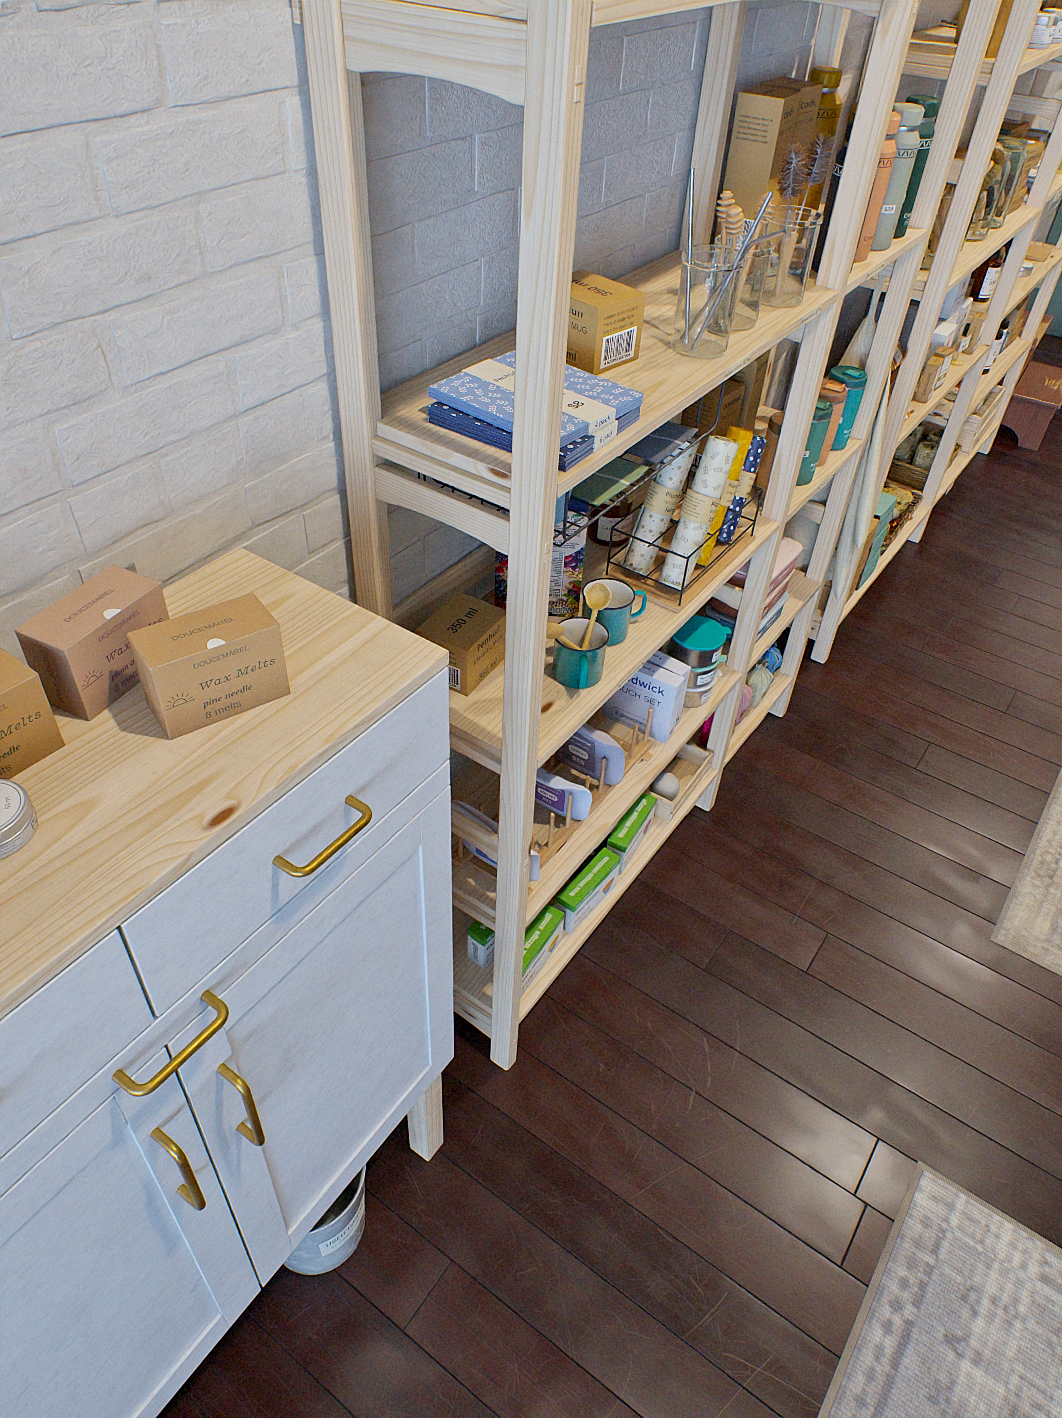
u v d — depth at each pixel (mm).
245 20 880
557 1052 1931
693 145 1598
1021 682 2867
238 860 853
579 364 1297
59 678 878
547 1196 1727
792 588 2373
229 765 868
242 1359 1528
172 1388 1201
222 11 861
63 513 937
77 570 976
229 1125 1041
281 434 1125
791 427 1754
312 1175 1297
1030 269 3174
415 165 1123
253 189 961
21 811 782
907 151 1637
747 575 1980
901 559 3338
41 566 938
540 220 877
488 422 1123
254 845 864
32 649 869
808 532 2392
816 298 1548
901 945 2158
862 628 3032
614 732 1963
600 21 800
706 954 2117
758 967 2098
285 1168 1217
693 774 2304
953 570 3301
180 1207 1028
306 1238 1486
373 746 959
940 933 2187
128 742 884
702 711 2022
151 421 972
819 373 1677
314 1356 1535
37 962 713
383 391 1238
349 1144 1360
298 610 1043
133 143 842
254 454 1103
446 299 1265
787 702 2674
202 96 876
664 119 1516
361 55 904
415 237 1174
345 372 1125
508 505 1097
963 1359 1569
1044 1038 2004
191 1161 1006
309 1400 1492
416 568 1466
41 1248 863
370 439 1171
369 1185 1728
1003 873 2324
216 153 910
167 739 889
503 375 1187
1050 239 4758
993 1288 1648
